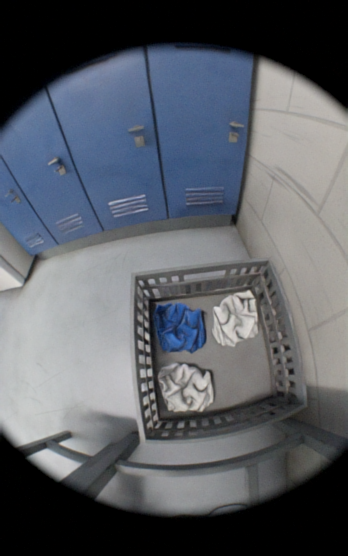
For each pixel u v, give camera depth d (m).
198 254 0.696
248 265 0.435
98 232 0.650
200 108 0.261
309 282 0.302
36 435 0.247
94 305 0.600
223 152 0.404
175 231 0.777
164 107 0.253
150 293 0.523
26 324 0.550
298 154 0.211
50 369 0.444
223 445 0.303
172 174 0.476
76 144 0.289
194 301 0.570
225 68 0.137
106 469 0.121
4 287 0.604
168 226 0.753
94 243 0.766
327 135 0.112
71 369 0.456
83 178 0.409
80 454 0.190
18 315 0.577
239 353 0.465
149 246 0.737
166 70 0.147
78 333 0.538
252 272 0.483
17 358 0.443
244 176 0.530
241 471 0.225
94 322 0.562
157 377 0.442
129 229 0.733
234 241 0.726
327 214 0.201
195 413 0.371
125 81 0.158
